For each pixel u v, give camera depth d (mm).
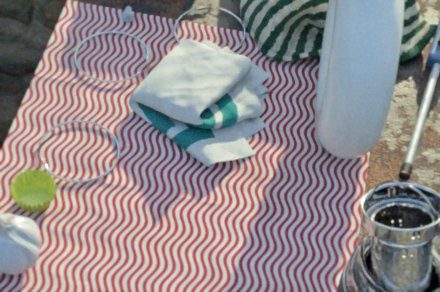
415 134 969
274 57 1030
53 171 921
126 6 1070
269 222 904
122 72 1007
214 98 952
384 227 639
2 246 819
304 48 1044
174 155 945
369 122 861
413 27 1061
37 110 966
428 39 1051
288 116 988
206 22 1065
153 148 948
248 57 1035
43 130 951
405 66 1047
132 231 886
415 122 998
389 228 638
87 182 916
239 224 900
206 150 935
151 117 961
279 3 1028
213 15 1072
